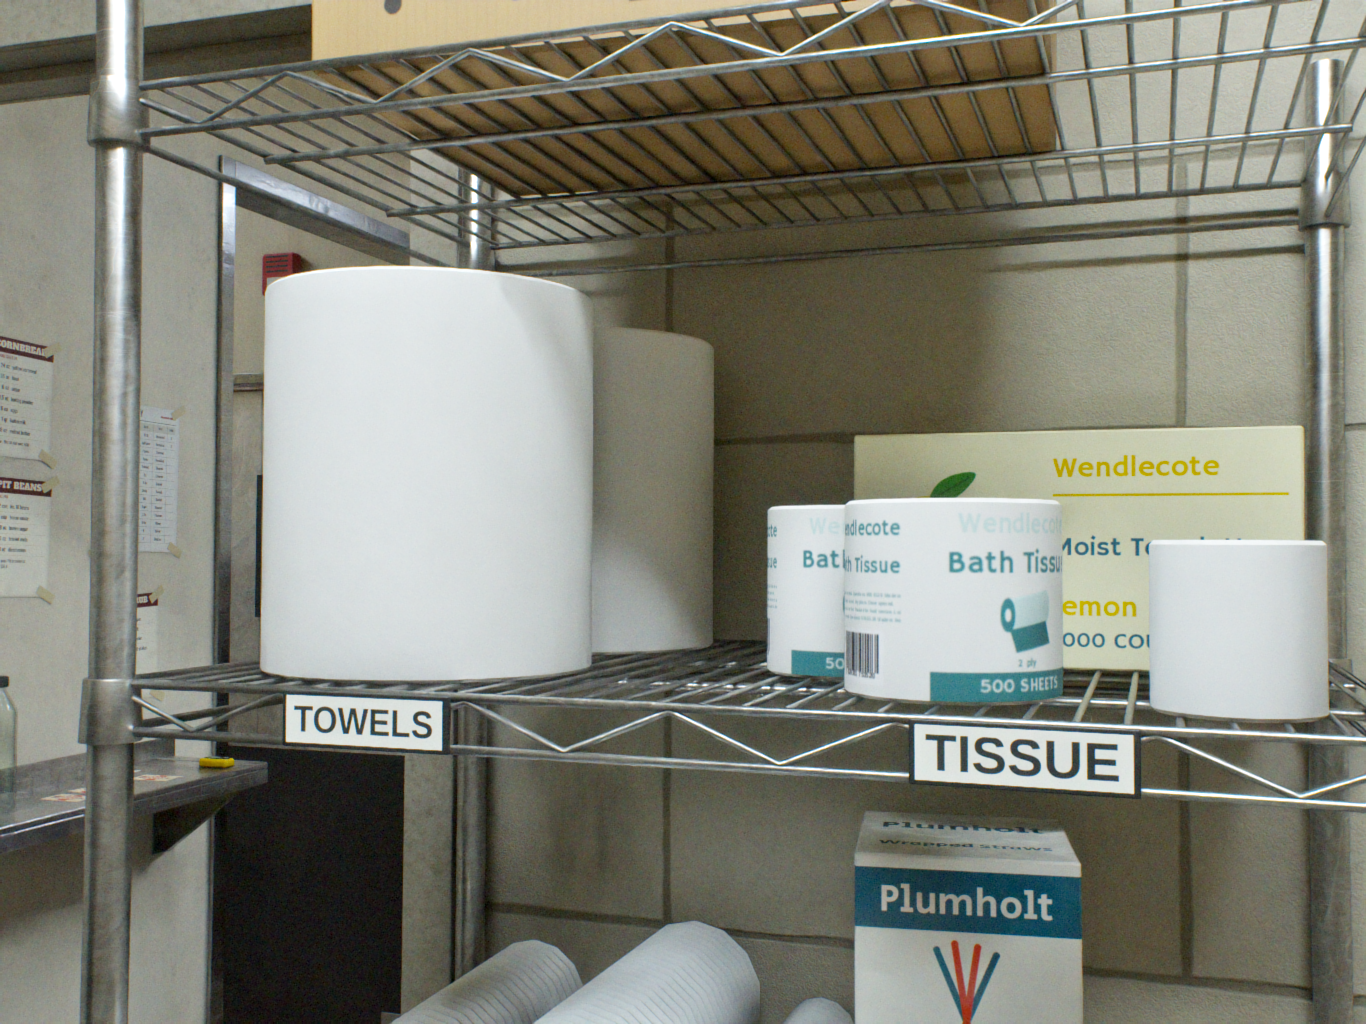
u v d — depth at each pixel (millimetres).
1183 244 1019
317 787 4189
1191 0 1023
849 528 699
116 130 769
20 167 2329
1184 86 1022
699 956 1044
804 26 683
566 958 1120
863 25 689
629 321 1165
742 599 1125
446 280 752
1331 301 958
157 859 2635
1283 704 597
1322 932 950
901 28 688
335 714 720
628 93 793
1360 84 984
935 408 1077
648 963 1002
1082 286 1042
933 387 1078
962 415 1069
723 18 697
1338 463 954
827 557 777
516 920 1185
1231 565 602
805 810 1102
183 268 2711
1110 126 1039
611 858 1157
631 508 954
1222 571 603
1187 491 833
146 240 2613
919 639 659
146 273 2612
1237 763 998
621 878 1153
